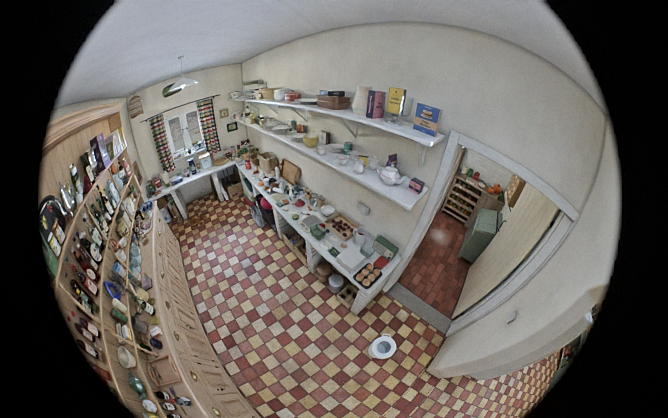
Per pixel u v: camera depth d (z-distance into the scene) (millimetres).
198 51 1129
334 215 2198
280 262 2476
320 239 1866
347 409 913
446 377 944
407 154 1277
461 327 1311
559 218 504
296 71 1773
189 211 3171
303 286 2197
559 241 439
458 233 2998
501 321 717
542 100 357
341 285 2074
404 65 962
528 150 566
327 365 1373
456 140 933
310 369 1323
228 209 3322
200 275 2086
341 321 1827
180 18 352
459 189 3293
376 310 1937
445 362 1007
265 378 1160
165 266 1452
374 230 1886
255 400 896
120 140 1051
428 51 785
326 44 1313
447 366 914
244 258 2461
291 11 726
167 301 1064
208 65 2113
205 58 1550
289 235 2587
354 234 1885
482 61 562
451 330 1476
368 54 1104
